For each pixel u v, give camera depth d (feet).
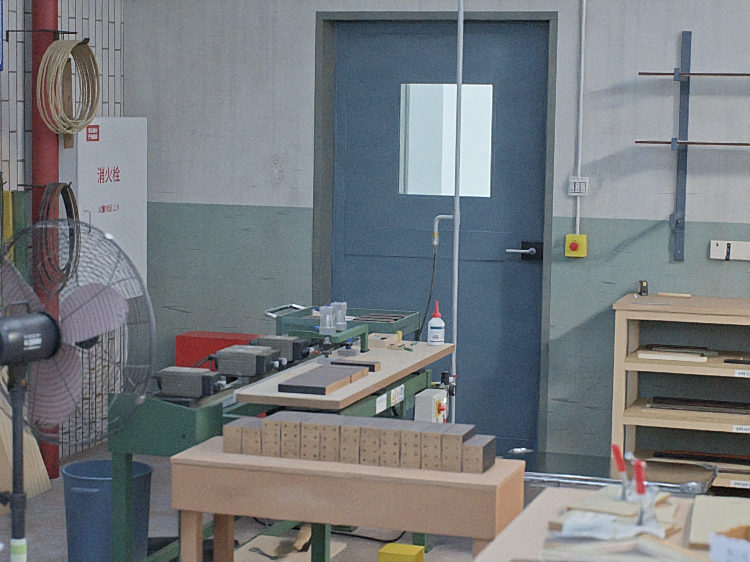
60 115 26.166
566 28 25.872
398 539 21.796
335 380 18.002
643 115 25.644
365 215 27.798
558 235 26.205
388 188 27.638
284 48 27.265
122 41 28.059
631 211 25.832
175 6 27.764
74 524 19.496
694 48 25.325
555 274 26.275
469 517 15.970
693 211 25.551
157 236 28.240
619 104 25.737
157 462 26.725
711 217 25.479
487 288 27.293
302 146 27.327
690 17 25.301
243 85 27.535
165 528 22.631
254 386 18.097
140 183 27.433
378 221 27.741
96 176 25.961
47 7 24.711
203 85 27.744
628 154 25.766
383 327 22.602
